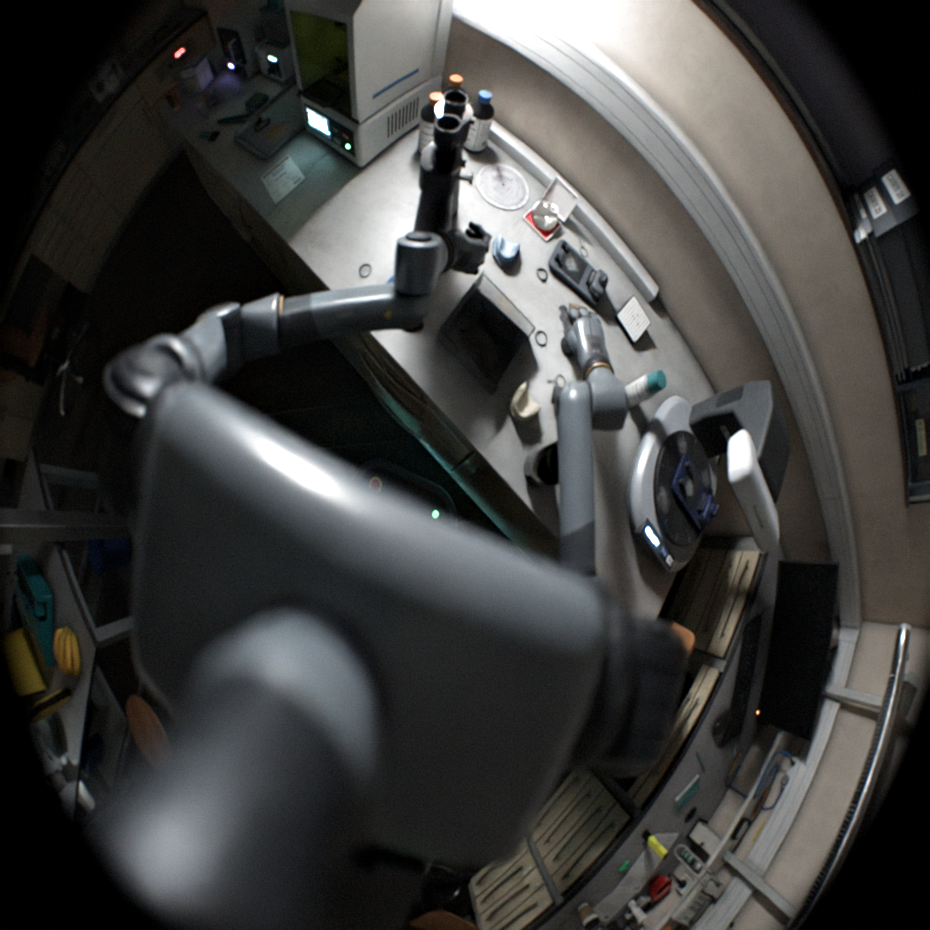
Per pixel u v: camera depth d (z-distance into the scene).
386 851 0.153
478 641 0.141
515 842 0.135
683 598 1.353
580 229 0.866
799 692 0.623
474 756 0.136
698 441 0.786
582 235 0.865
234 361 0.412
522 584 0.155
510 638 0.144
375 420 1.532
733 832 0.580
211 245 1.421
